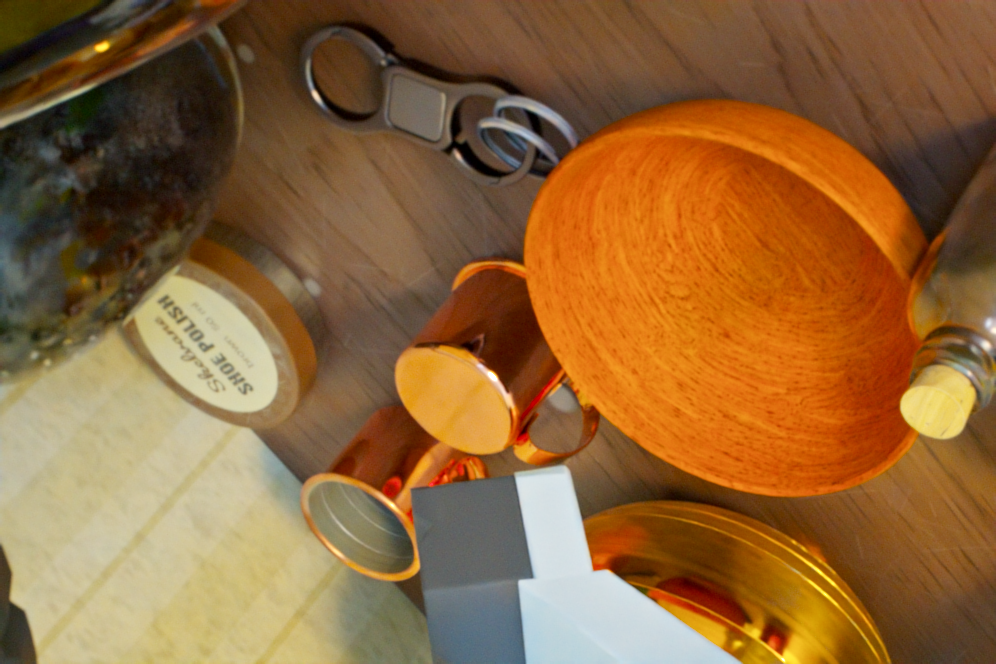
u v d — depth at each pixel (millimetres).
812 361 551
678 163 524
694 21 507
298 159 615
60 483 685
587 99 543
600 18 520
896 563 625
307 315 658
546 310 536
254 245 650
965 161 500
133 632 694
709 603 579
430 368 589
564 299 540
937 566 617
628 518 609
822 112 510
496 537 164
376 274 638
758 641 578
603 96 539
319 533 686
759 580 587
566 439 656
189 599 711
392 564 689
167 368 689
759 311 555
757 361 558
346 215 624
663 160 521
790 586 590
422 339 587
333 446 720
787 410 554
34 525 675
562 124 539
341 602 756
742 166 524
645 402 558
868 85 497
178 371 687
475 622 162
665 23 512
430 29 550
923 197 515
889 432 522
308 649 742
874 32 485
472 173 567
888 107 499
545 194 501
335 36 557
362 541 696
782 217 531
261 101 603
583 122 550
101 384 702
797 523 633
